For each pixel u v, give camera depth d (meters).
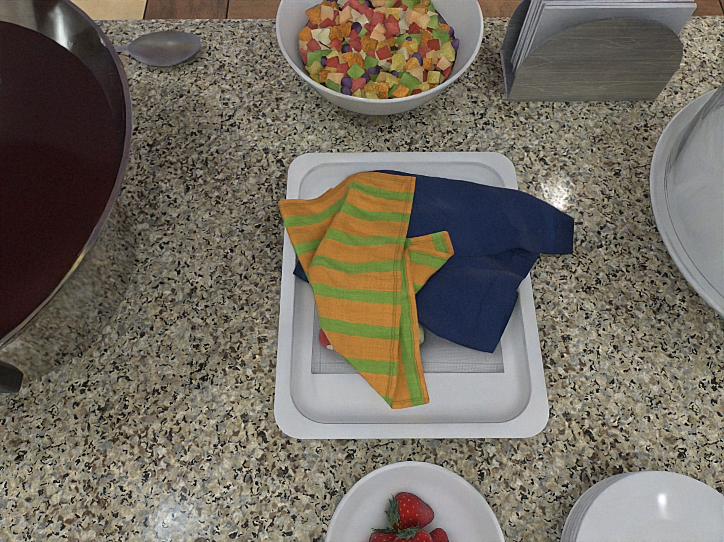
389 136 0.673
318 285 0.536
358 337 0.530
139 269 0.602
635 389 0.546
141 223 0.625
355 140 0.670
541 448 0.524
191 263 0.605
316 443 0.527
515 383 0.547
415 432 0.511
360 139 0.671
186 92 0.702
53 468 0.519
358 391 0.545
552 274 0.597
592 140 0.668
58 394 0.547
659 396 0.543
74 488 0.512
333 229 0.571
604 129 0.675
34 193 0.424
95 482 0.514
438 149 0.664
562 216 0.603
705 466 0.516
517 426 0.513
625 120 0.680
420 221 0.587
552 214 0.600
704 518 0.456
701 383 0.548
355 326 0.529
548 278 0.595
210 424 0.535
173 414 0.539
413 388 0.542
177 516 0.502
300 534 0.495
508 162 0.632
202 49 0.732
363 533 0.475
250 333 0.572
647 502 0.461
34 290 0.392
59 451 0.525
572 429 0.531
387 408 0.538
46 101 0.461
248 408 0.541
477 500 0.455
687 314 0.577
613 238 0.614
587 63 0.632
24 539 0.495
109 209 0.378
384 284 0.538
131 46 0.708
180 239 0.617
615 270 0.598
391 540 0.454
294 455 0.523
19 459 0.522
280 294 0.589
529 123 0.679
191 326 0.575
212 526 0.498
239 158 0.661
